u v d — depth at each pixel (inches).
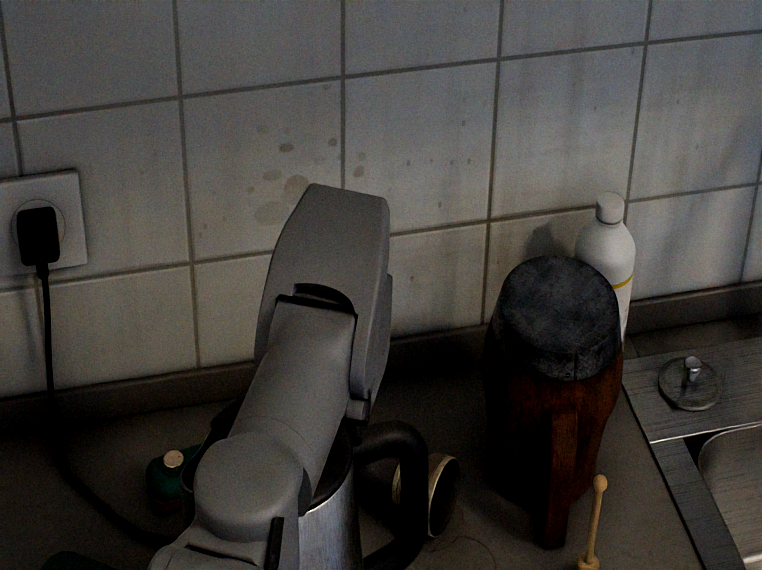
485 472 50.80
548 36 48.72
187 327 51.46
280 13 45.85
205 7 45.09
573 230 53.42
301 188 49.54
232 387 52.99
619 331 46.45
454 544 48.25
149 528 48.49
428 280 53.00
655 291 56.02
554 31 48.68
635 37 49.59
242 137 47.91
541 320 45.95
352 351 36.19
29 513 48.83
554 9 48.22
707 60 50.83
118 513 48.96
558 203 52.58
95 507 49.13
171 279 50.20
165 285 50.28
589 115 50.86
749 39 50.79
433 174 50.57
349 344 35.98
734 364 55.10
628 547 48.25
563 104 50.34
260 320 36.74
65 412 51.73
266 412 33.61
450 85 48.81
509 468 48.85
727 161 53.48
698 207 54.32
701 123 52.25
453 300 53.78
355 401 36.70
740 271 56.59
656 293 56.09
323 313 36.36
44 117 45.71
